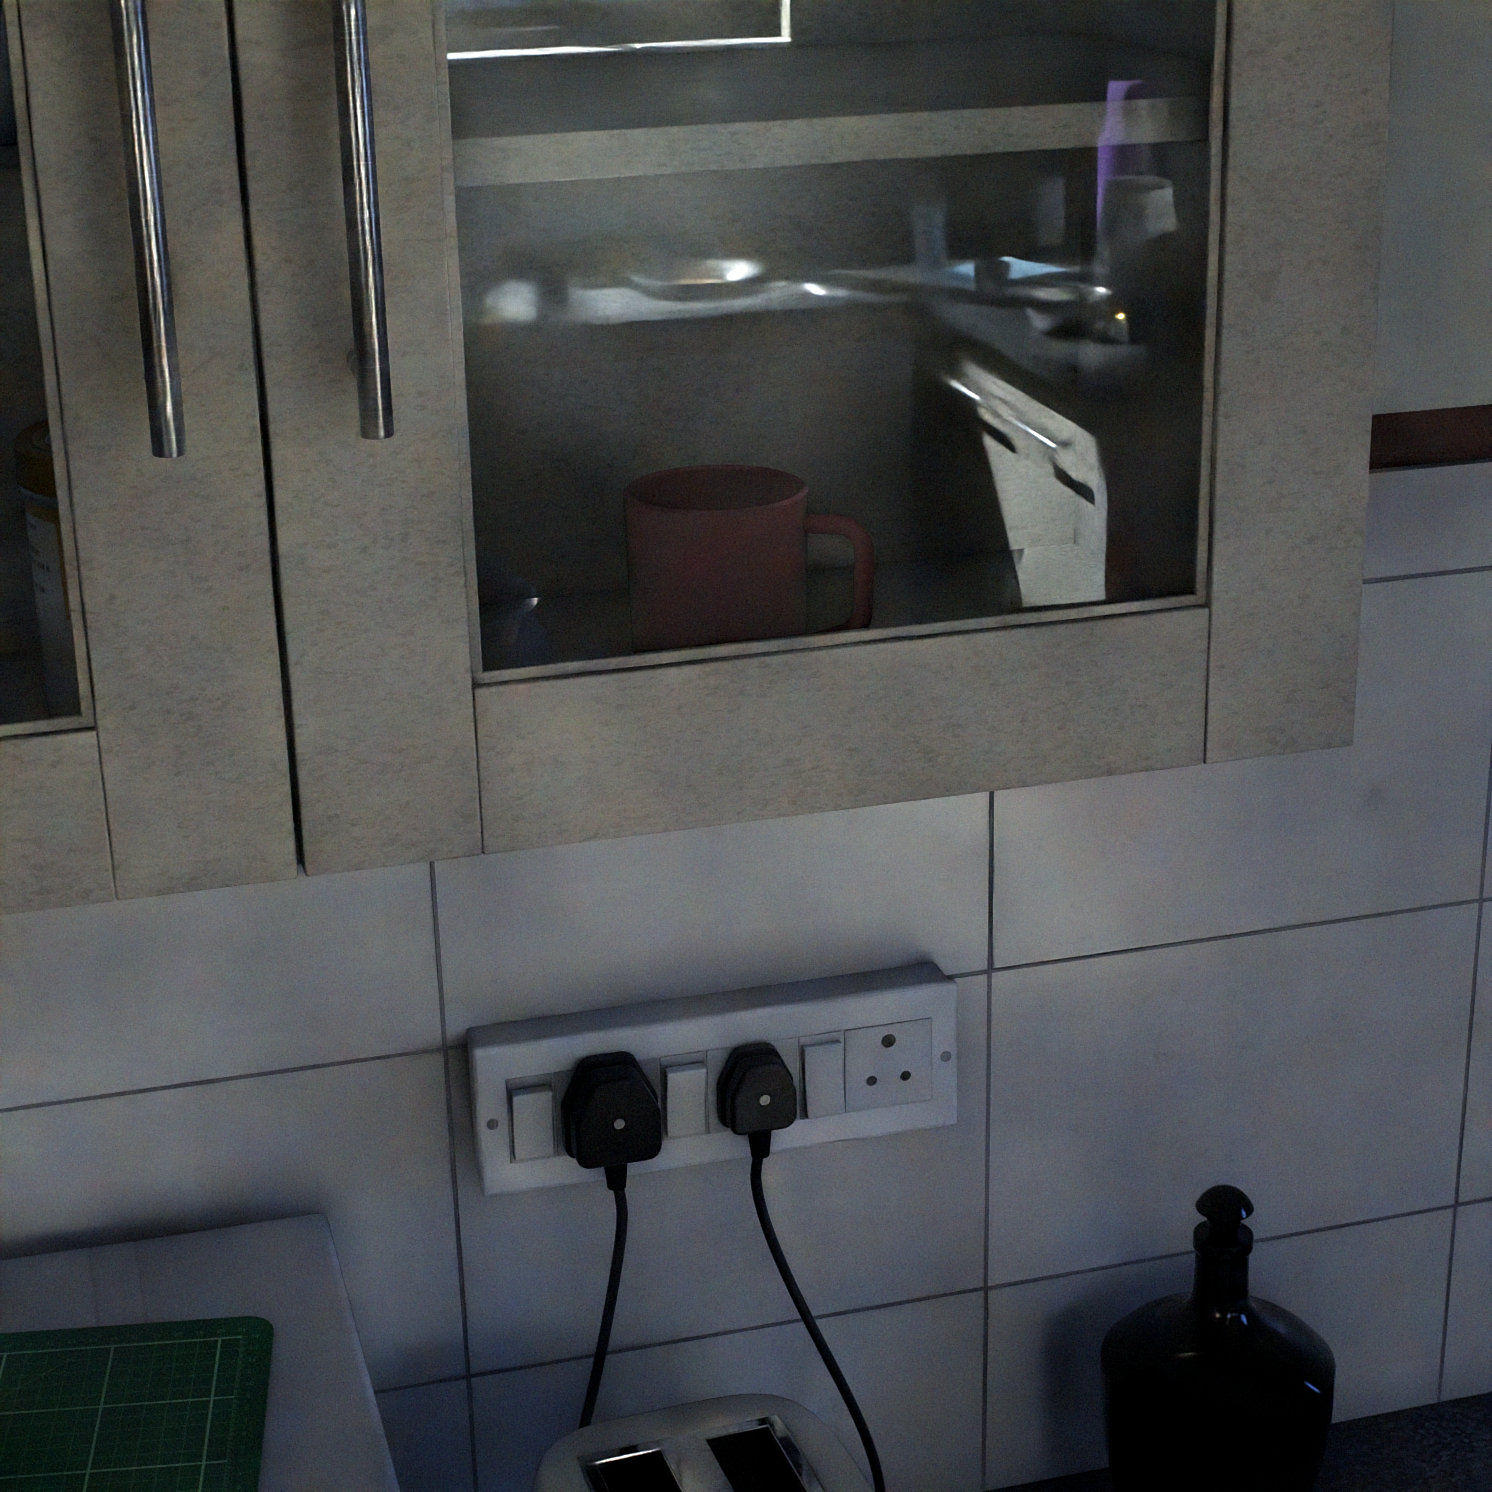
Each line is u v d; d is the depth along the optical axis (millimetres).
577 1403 1504
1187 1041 1533
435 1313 1460
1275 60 1051
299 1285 1326
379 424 959
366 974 1383
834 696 1091
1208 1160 1565
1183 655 1129
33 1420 1218
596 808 1080
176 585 1003
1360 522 1130
